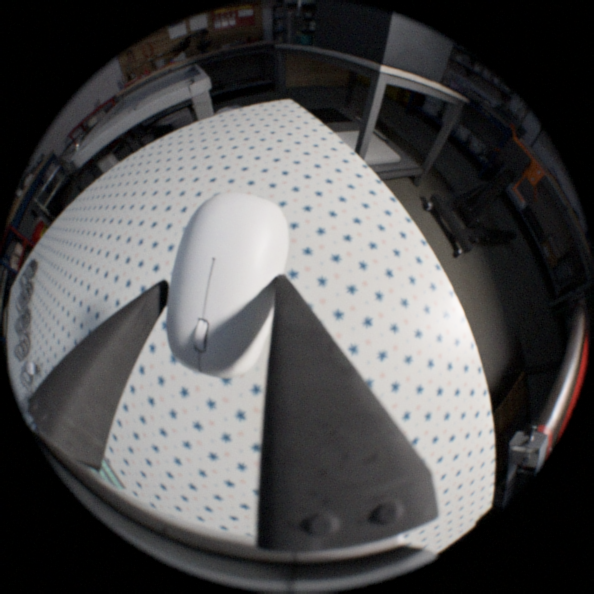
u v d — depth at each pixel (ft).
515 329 3.218
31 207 2.698
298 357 0.177
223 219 0.291
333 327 0.812
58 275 0.869
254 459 0.641
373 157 3.498
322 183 1.043
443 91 1.491
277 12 2.319
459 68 2.568
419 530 0.427
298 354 0.180
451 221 3.474
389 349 0.785
